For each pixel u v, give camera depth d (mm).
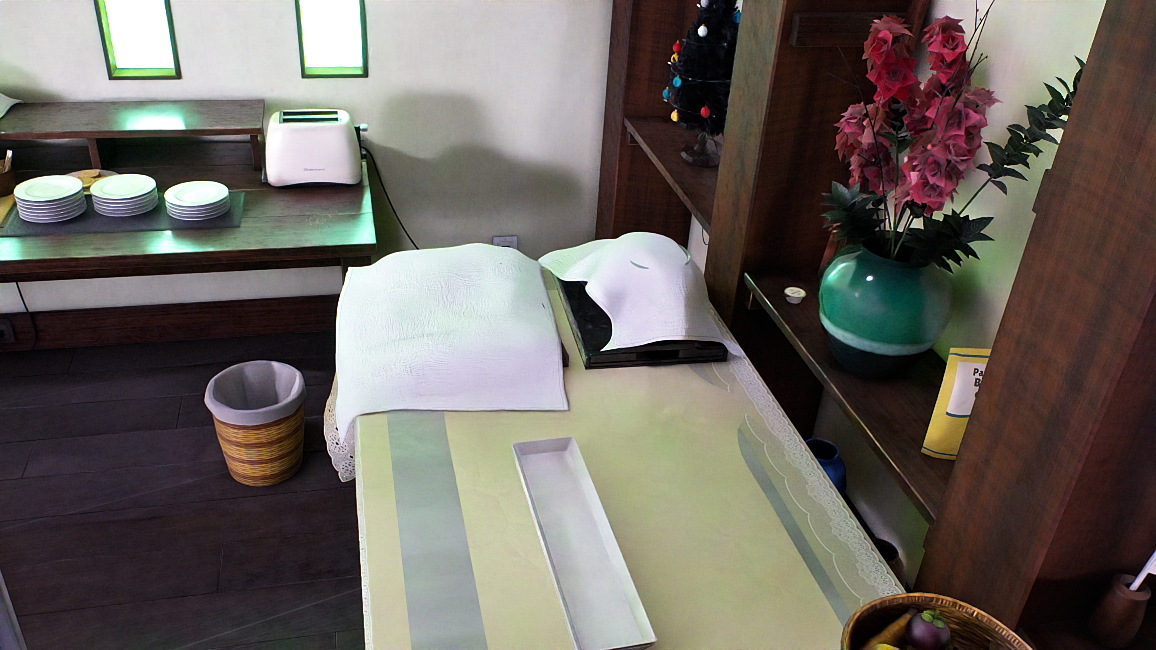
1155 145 1061
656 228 3306
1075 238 1187
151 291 3234
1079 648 1330
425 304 2100
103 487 2695
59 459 2782
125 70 2906
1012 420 1325
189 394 3081
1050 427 1253
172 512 2627
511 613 1430
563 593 1450
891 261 1740
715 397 1930
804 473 1746
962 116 1559
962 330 1884
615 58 3084
